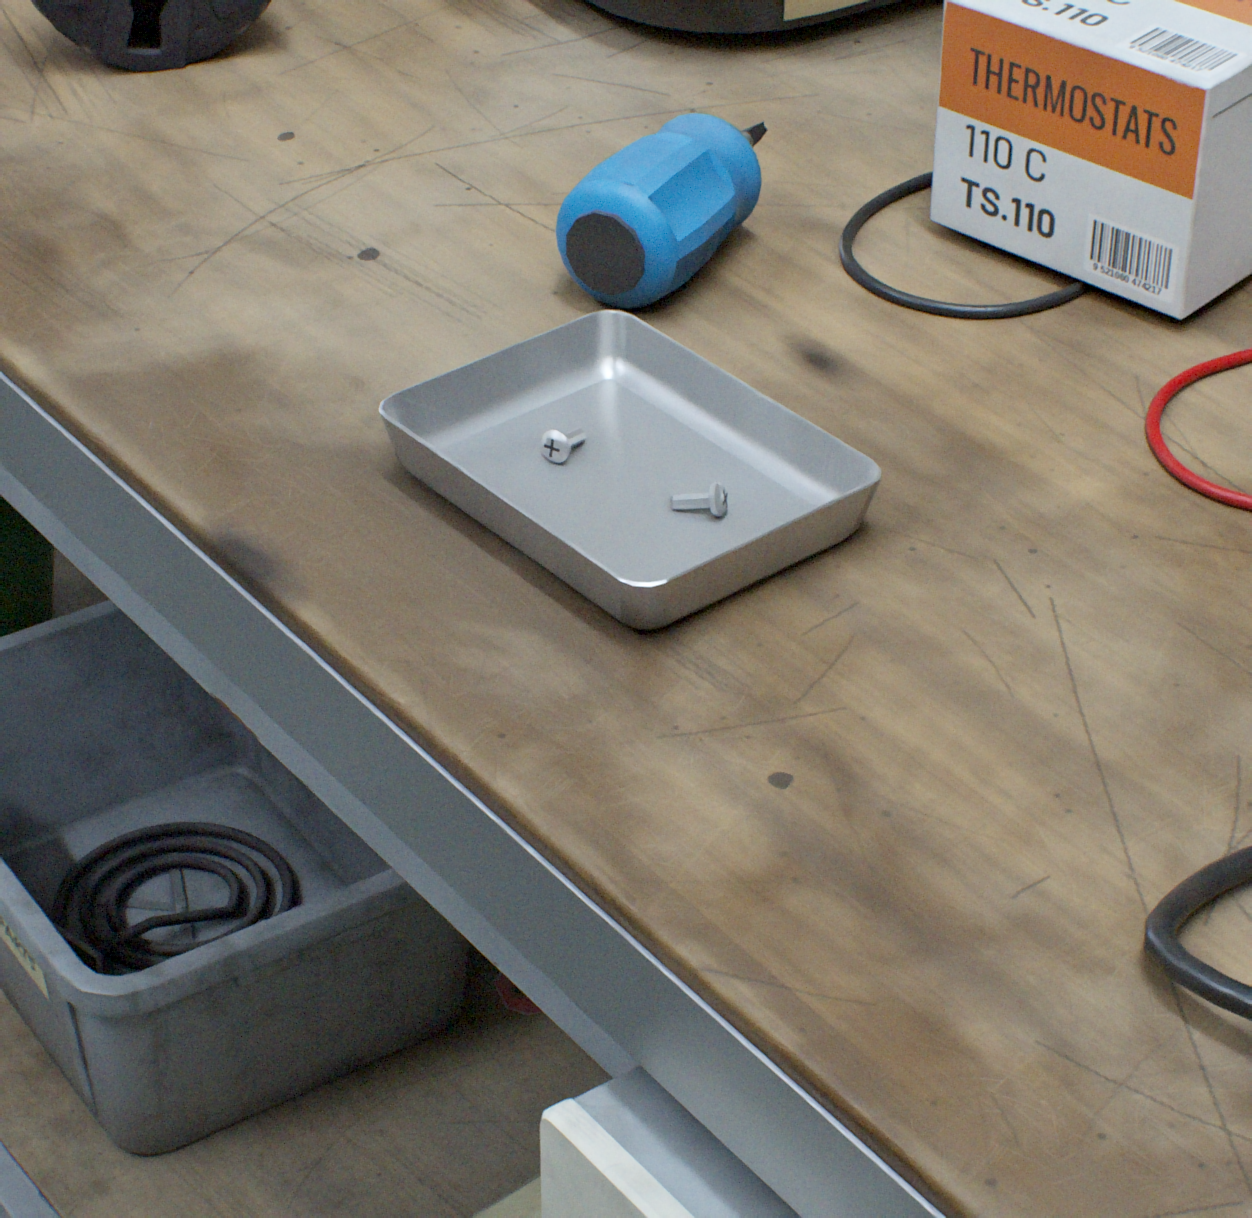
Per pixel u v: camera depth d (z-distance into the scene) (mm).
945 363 764
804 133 869
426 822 654
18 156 858
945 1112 549
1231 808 620
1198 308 787
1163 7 774
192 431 738
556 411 738
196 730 1760
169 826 1725
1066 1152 541
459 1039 1602
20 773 1704
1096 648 665
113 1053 1482
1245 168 766
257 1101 1549
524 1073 1581
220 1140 1542
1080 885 600
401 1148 1537
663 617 664
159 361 765
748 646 666
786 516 700
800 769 630
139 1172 1524
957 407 747
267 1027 1522
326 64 906
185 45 900
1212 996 560
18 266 806
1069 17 769
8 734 1688
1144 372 761
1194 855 608
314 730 686
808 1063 560
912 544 698
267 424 741
